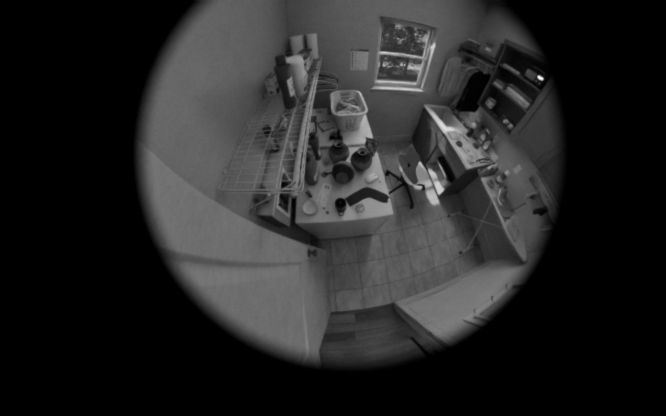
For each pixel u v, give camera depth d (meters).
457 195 2.061
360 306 1.134
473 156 1.370
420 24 1.262
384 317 1.027
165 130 0.198
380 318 1.022
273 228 0.817
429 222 1.810
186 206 0.139
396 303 1.088
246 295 0.204
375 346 0.773
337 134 1.397
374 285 1.306
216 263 0.168
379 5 1.058
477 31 1.152
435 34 1.322
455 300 0.729
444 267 1.365
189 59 0.238
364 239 1.695
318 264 1.065
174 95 0.215
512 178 1.106
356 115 1.334
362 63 1.601
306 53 1.002
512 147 1.106
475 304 0.527
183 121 0.261
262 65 0.766
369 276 1.383
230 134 0.511
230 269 0.200
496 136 1.337
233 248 0.228
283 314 0.310
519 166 1.009
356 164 1.127
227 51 0.416
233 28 0.407
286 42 1.169
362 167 1.127
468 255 1.409
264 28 0.693
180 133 0.252
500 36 0.889
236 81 0.525
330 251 1.583
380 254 1.563
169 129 0.211
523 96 0.767
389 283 1.314
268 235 0.406
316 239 1.674
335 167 1.057
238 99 0.559
